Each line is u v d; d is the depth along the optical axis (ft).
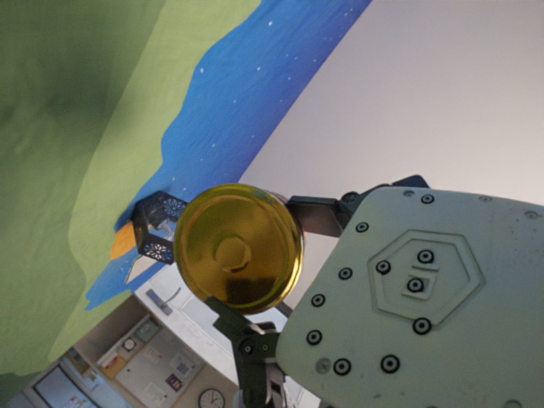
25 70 0.372
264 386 0.282
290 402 0.529
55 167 0.642
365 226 0.345
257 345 0.322
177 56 0.770
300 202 0.554
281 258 0.474
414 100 1.992
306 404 3.670
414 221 0.310
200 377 6.271
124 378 5.083
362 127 2.312
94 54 0.504
